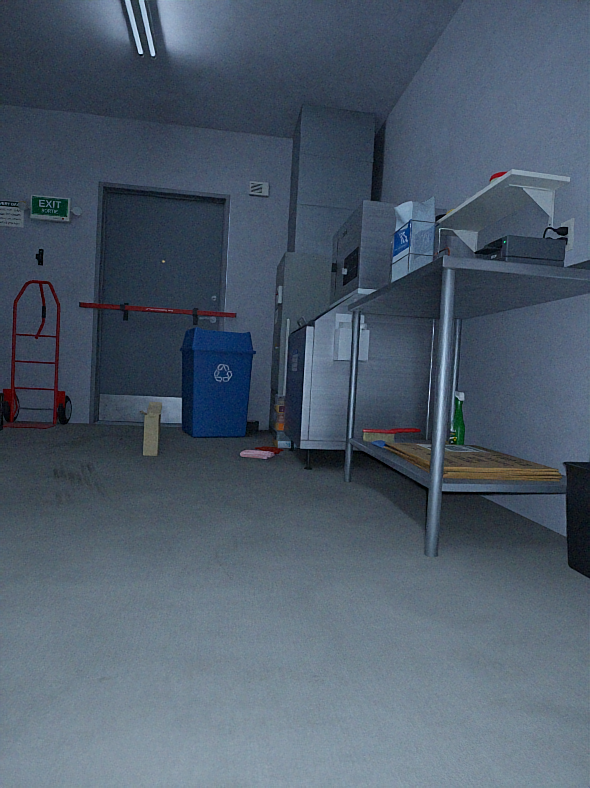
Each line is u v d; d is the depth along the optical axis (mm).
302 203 3999
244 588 1221
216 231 4616
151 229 4527
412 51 3255
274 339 4432
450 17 2924
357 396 2807
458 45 2832
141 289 4538
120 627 1004
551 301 1926
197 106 4092
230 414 3962
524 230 2124
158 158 4407
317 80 3642
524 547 1641
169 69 3595
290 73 3573
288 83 3700
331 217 4045
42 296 4183
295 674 878
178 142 4426
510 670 923
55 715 739
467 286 1717
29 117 4228
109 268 4487
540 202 1933
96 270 4370
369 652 962
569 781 662
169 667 878
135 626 1012
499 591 1279
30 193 4259
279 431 3570
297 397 2948
